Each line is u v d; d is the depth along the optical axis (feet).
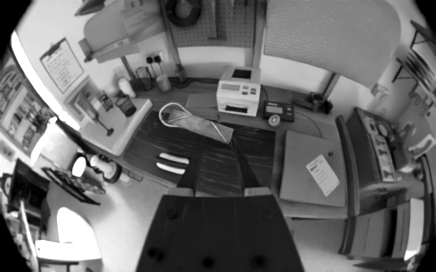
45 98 2.016
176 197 0.210
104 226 3.270
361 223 2.134
